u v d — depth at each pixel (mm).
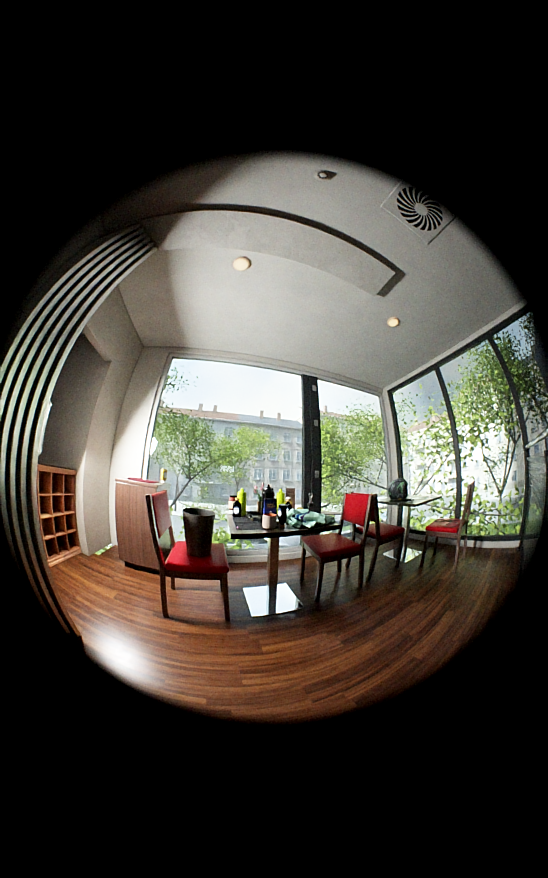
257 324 1748
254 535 816
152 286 1034
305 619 760
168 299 1254
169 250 714
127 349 1514
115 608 421
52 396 953
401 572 1111
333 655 381
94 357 1246
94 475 1172
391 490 1758
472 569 534
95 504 1129
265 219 556
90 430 1110
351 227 553
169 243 613
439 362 1695
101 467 1308
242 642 524
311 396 2441
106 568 789
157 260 770
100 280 371
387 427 2783
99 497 1220
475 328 884
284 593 1100
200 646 422
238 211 469
